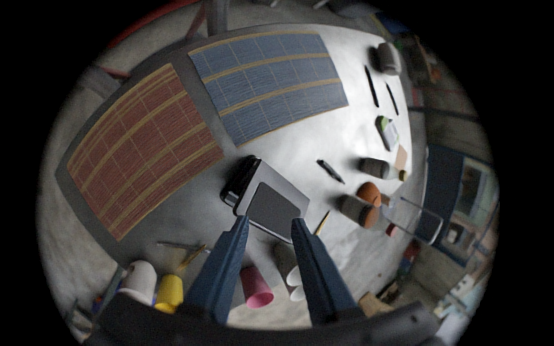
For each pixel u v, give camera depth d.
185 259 0.338
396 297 3.580
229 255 0.093
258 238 0.387
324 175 0.382
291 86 0.261
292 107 0.285
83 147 0.147
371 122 0.369
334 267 0.082
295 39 0.206
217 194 0.308
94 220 0.212
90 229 0.212
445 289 2.334
